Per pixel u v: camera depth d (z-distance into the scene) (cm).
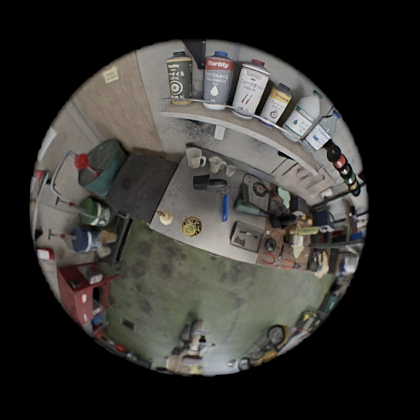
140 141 73.3
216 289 118.4
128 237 133.8
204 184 56.7
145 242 133.5
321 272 42.8
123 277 115.8
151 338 81.4
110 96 28.6
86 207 78.6
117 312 92.7
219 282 121.5
